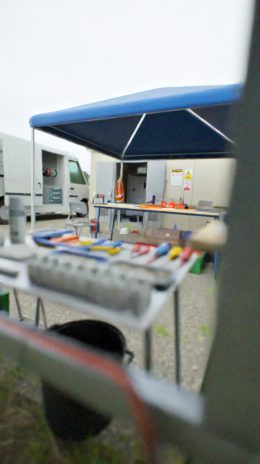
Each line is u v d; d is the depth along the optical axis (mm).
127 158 6012
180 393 305
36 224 6289
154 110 2502
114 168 7646
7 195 5703
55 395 787
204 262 3338
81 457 748
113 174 7685
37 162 6468
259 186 216
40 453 780
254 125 213
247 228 224
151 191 7042
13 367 1055
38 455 747
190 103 2325
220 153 4996
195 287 2353
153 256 794
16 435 833
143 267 665
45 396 830
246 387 239
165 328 1575
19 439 820
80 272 487
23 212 926
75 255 773
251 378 236
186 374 1169
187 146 5071
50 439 826
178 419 278
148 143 5310
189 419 272
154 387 312
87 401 343
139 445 821
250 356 234
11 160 5725
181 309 1862
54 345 383
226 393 249
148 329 535
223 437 255
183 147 5139
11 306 1757
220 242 236
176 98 2380
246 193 221
